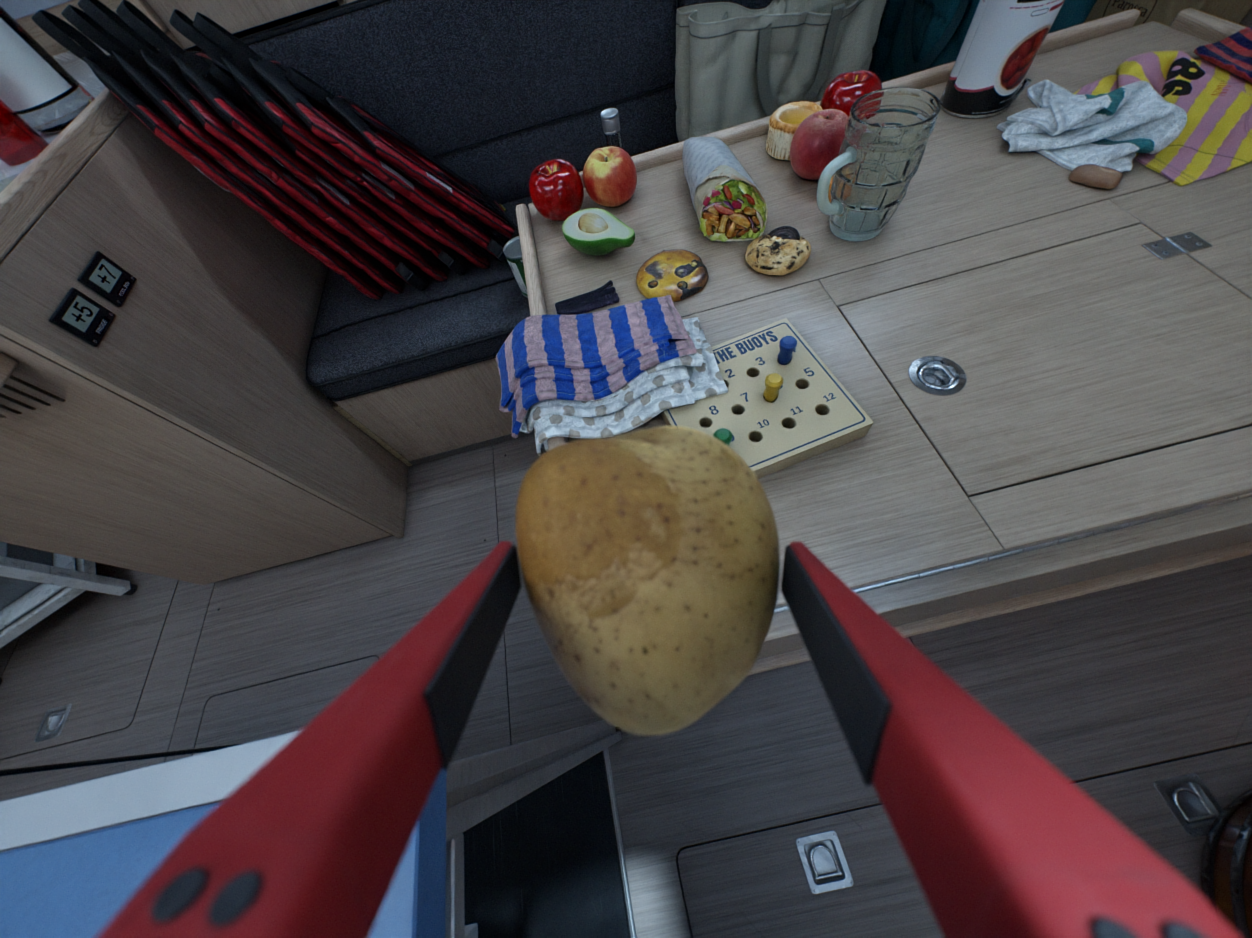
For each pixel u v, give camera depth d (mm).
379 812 61
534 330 500
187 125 696
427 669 77
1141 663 864
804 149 593
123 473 815
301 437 990
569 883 670
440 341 1012
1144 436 382
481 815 338
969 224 540
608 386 472
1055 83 652
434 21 944
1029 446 395
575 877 672
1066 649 895
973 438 407
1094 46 682
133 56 738
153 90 696
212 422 788
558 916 654
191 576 1223
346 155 772
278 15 935
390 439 1272
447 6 931
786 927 770
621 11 987
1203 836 740
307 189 842
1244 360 400
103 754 1121
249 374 895
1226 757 781
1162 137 519
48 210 626
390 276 1061
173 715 1140
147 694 1180
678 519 100
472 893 683
